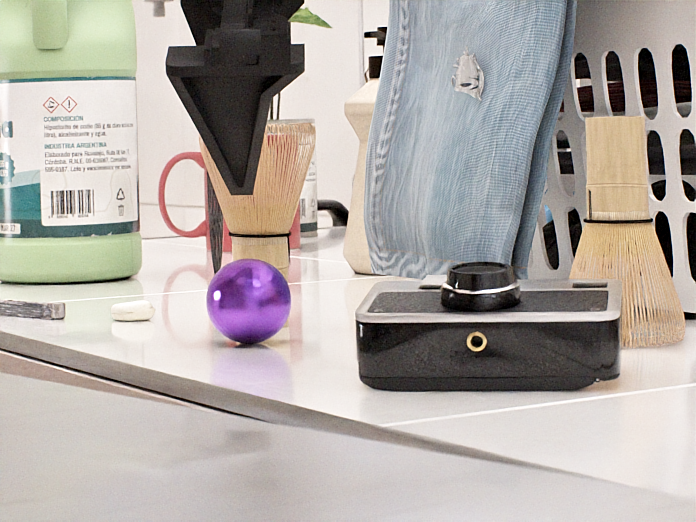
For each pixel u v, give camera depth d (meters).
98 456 0.478
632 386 0.747
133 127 1.308
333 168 2.064
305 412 0.704
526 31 0.974
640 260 0.869
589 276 0.873
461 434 0.646
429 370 0.747
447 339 0.743
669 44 0.947
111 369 0.853
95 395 0.585
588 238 0.879
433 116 1.032
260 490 0.431
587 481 0.431
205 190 1.566
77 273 1.274
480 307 0.745
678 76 1.199
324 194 2.085
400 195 1.059
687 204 0.960
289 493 0.426
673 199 0.969
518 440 0.631
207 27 0.904
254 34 0.776
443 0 1.040
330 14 2.050
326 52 2.063
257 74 0.799
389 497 0.419
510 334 0.738
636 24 0.966
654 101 1.081
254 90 0.831
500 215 0.966
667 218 1.081
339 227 1.862
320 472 0.451
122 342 0.937
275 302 0.906
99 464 0.467
